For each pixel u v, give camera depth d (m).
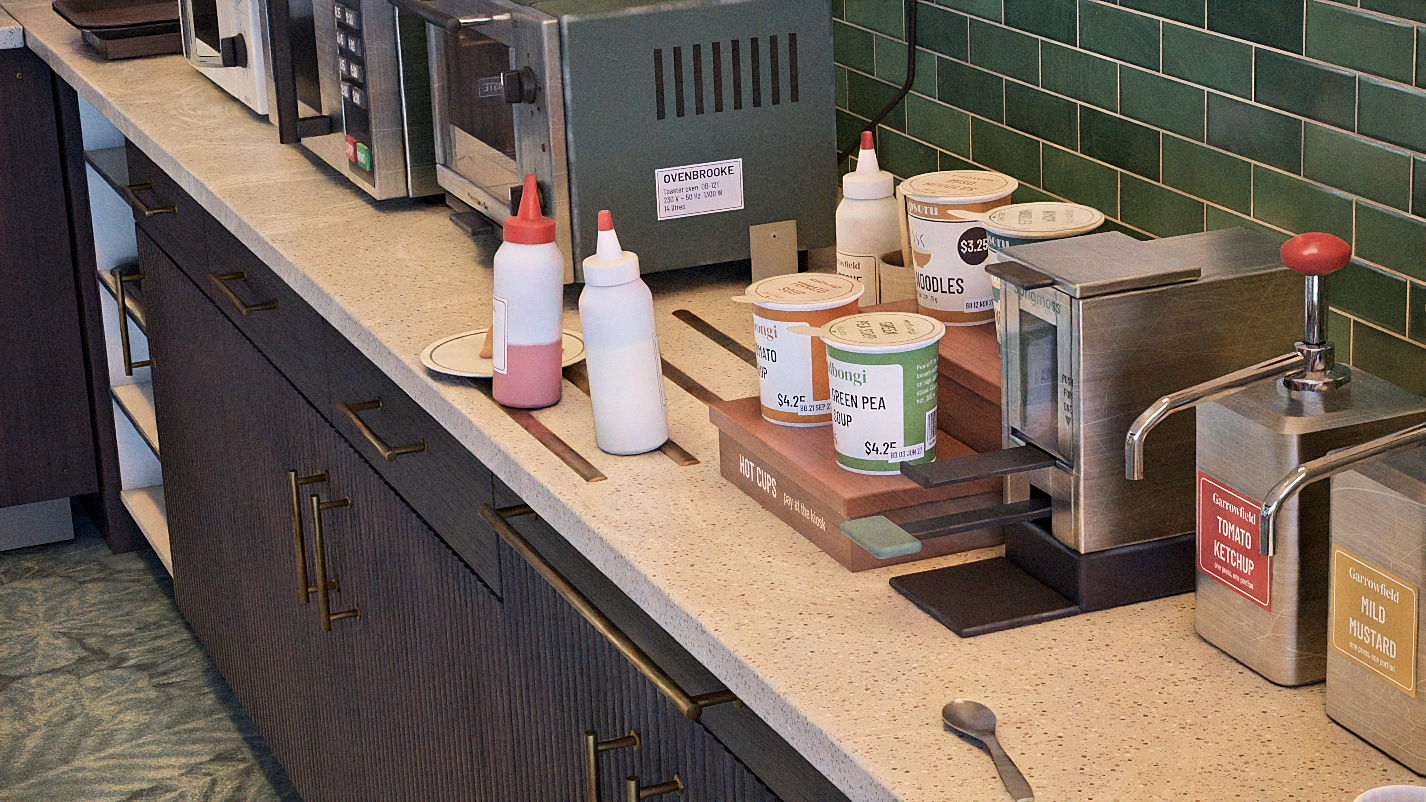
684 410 2.460
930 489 2.070
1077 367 1.921
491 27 2.830
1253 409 1.821
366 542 3.098
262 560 3.652
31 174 4.671
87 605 4.636
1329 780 1.704
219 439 3.801
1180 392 1.808
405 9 2.921
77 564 4.823
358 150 3.215
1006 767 1.726
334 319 2.884
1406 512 1.669
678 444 2.372
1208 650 1.902
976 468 1.966
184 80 4.044
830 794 1.936
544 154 2.734
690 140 2.768
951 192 2.207
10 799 3.936
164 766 4.018
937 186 2.229
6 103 4.626
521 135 2.793
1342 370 1.837
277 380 3.404
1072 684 1.859
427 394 2.589
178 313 3.939
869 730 1.804
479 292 2.866
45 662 4.410
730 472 2.270
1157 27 2.534
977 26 2.859
